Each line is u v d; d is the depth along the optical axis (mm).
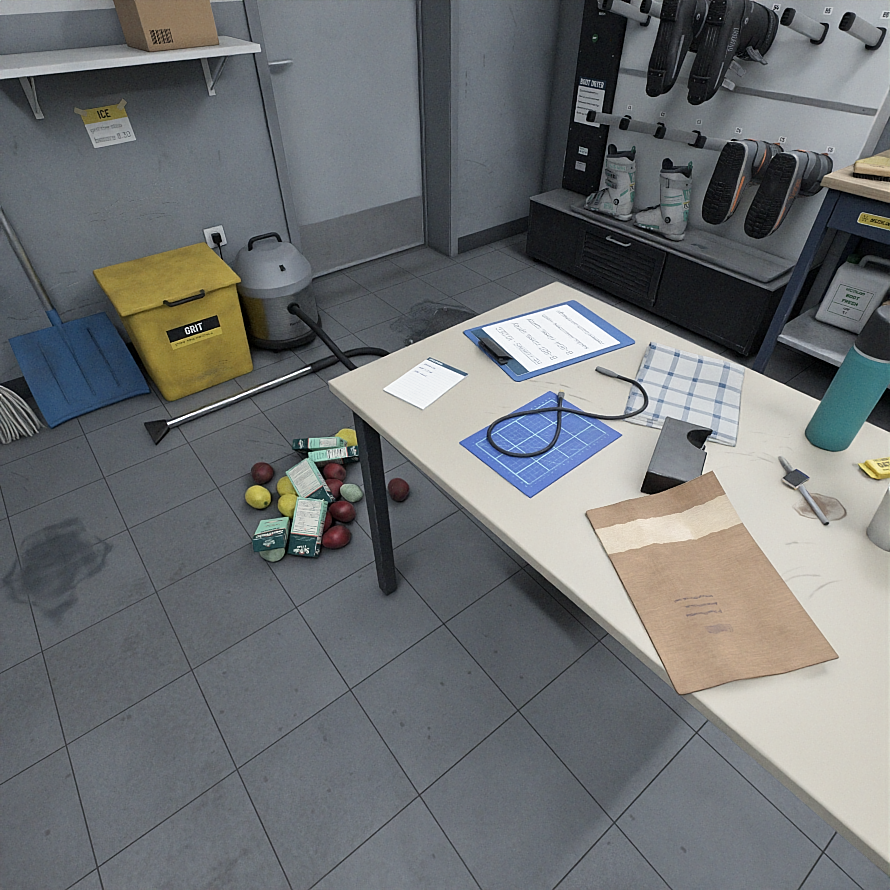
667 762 1295
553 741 1331
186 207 2340
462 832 1197
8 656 1500
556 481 937
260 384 2348
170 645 1520
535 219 3124
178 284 2136
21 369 2118
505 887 1127
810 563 810
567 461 968
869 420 2201
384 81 2813
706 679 676
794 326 2306
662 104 2576
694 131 2511
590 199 2847
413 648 1508
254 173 2434
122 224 2231
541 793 1250
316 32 2511
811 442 998
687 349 1233
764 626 727
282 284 2348
